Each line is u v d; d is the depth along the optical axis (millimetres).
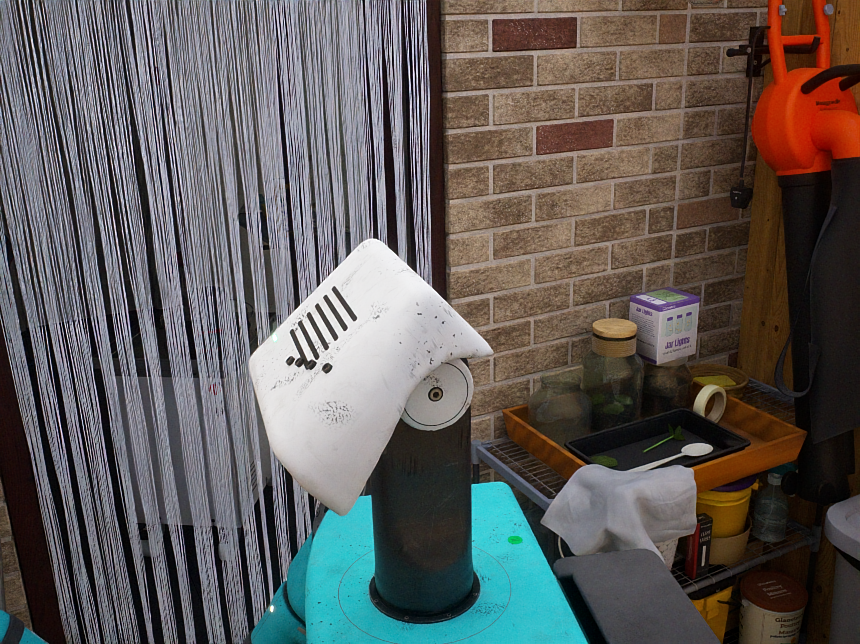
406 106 1893
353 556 660
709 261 2347
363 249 580
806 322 2017
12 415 1621
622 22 2000
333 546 673
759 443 2046
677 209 2247
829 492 2046
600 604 653
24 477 1664
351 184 1798
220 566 2987
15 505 1670
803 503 2376
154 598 2828
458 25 1811
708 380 2336
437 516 583
